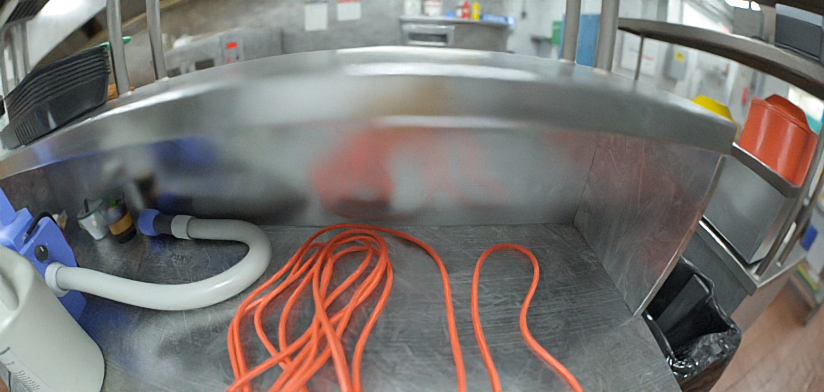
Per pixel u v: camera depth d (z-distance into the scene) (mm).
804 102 2116
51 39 964
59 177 452
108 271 391
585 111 191
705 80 3667
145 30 2065
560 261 487
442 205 550
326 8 2292
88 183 477
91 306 307
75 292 279
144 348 283
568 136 478
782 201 305
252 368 304
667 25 621
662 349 371
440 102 189
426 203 547
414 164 503
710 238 551
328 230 533
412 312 403
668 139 202
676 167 291
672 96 253
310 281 445
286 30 2371
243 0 2138
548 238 544
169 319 339
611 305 391
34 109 141
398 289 439
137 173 478
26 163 168
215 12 2152
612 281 435
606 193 464
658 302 635
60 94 174
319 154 486
